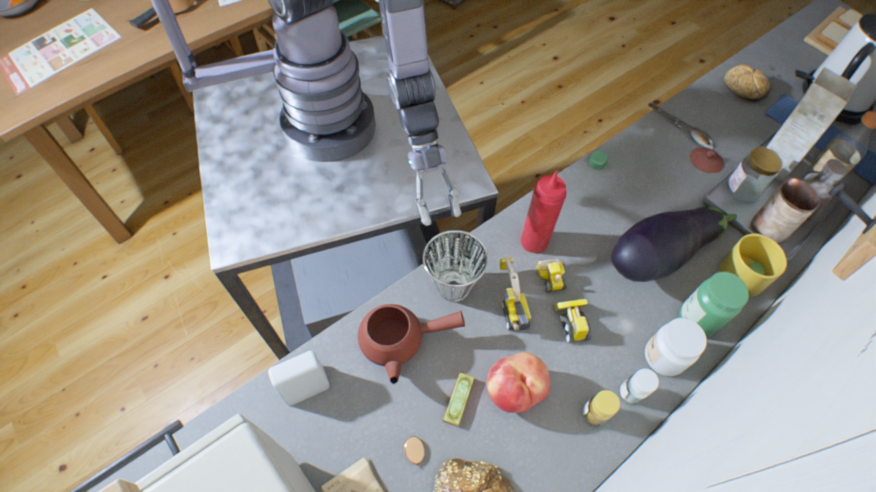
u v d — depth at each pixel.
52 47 1.559
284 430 0.778
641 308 0.901
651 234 0.838
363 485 0.728
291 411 0.794
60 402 1.626
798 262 0.959
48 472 1.501
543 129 2.348
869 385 0.221
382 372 0.831
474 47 2.658
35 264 1.911
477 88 2.489
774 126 1.160
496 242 0.970
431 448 0.769
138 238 1.988
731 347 0.864
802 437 0.242
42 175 2.156
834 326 0.374
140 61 1.514
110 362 1.711
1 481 1.472
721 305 0.782
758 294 0.920
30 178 2.146
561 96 2.470
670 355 0.786
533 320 0.885
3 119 1.381
